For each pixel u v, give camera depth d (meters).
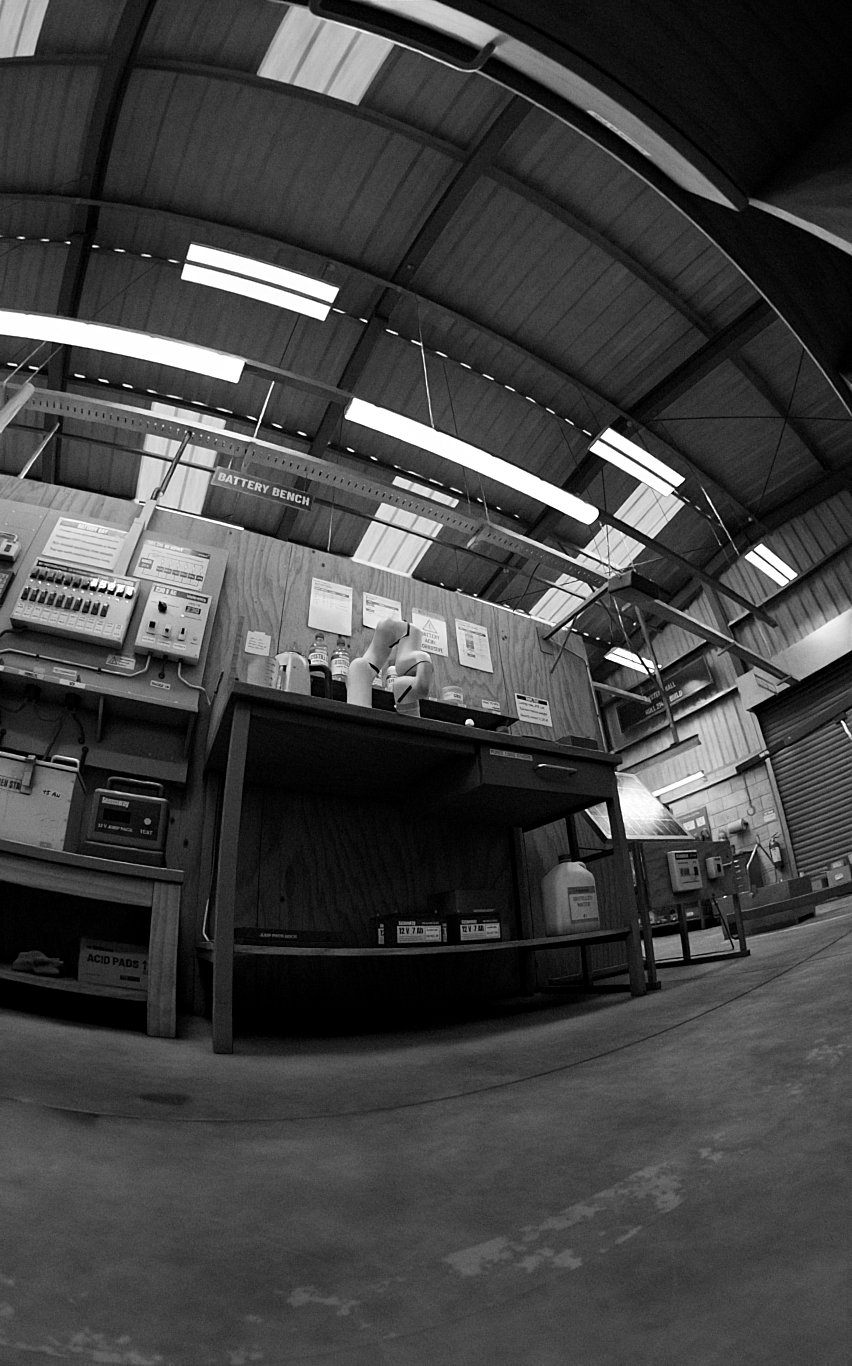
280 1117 0.509
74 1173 0.246
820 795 5.483
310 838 1.849
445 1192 0.310
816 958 1.148
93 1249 0.150
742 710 7.189
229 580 2.190
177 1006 1.361
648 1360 0.071
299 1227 0.242
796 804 5.792
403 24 0.199
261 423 5.682
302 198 3.437
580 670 3.107
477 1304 0.148
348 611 2.429
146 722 1.653
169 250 3.749
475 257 4.114
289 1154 0.391
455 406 5.871
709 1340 0.071
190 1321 0.109
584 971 1.768
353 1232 0.241
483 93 2.362
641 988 1.416
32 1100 0.374
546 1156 0.367
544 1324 0.120
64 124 2.014
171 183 3.047
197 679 1.821
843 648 5.327
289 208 3.544
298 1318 0.131
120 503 2.078
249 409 5.563
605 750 2.868
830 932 1.642
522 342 5.103
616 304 4.437
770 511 6.941
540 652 2.990
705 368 4.542
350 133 2.790
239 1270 0.172
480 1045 0.986
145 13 1.093
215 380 5.144
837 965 0.930
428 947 1.192
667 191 0.351
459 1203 0.287
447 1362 0.097
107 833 1.127
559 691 2.913
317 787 1.885
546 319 4.748
